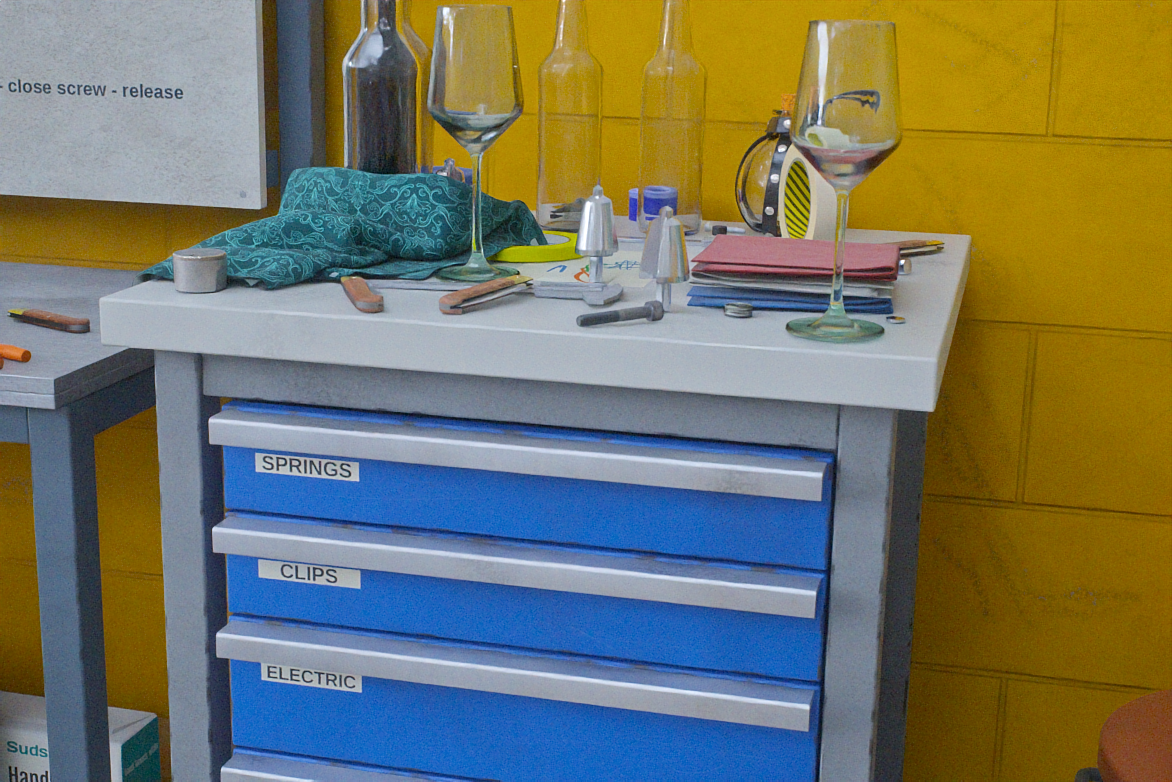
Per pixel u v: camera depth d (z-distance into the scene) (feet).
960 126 5.885
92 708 5.003
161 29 6.081
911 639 6.057
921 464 5.855
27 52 6.233
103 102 6.203
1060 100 5.784
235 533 4.590
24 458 7.136
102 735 5.072
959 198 5.941
